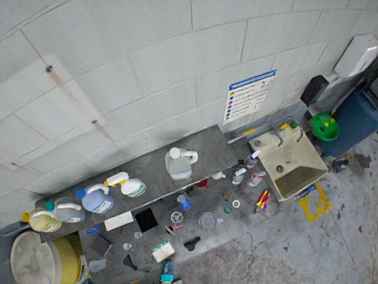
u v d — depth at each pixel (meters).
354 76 1.444
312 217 2.077
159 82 0.642
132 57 0.508
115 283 1.168
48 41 0.347
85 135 0.699
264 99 1.087
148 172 1.002
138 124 0.798
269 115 1.345
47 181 0.838
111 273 1.201
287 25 0.616
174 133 0.995
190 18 0.474
